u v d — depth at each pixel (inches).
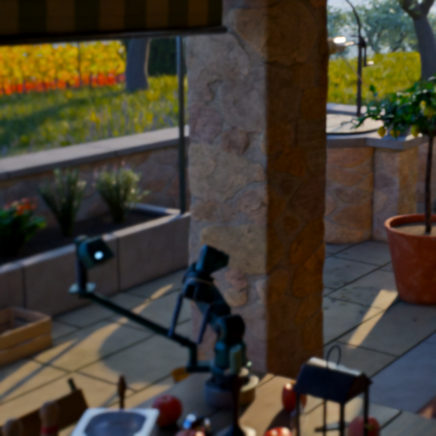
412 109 209.20
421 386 177.60
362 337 201.28
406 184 273.00
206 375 109.42
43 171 230.23
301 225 128.51
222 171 123.69
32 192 228.97
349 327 206.71
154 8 106.90
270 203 121.01
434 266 218.09
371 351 193.85
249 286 124.34
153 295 224.36
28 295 201.35
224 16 120.03
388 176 270.66
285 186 123.64
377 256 260.34
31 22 92.31
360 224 272.98
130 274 228.04
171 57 822.00
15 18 90.61
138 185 261.12
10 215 211.75
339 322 209.59
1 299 195.26
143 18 105.70
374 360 189.28
